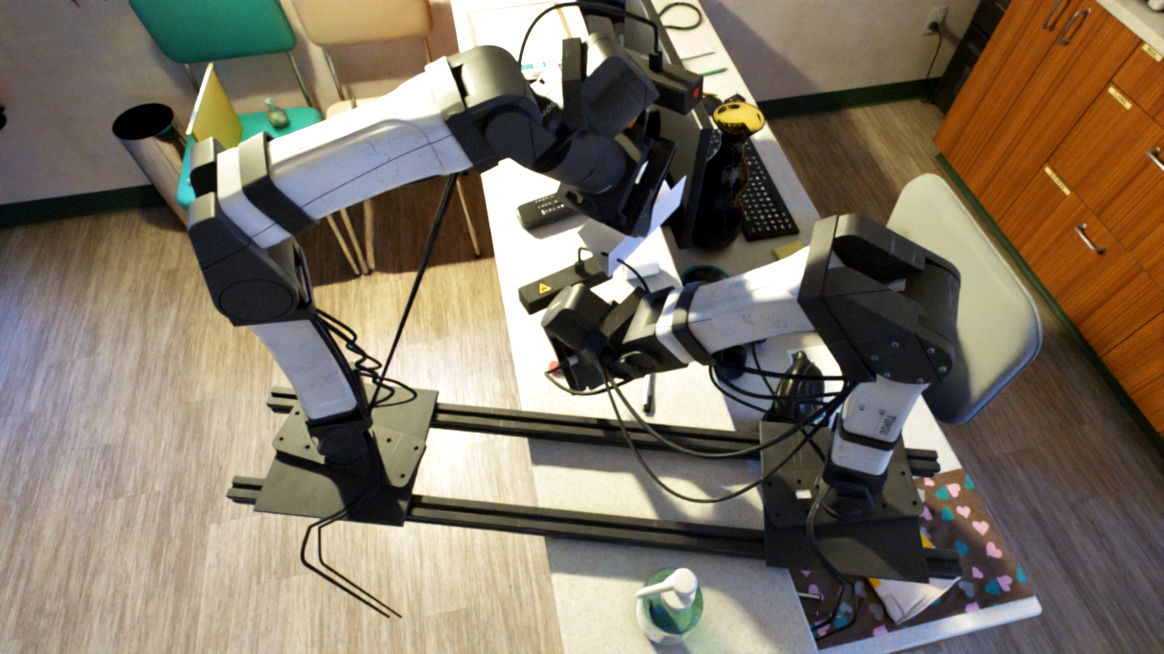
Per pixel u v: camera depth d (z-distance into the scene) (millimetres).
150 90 2204
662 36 1250
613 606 775
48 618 1726
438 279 2384
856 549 779
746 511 841
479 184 2666
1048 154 2146
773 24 2516
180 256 2438
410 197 2621
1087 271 2079
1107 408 2101
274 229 482
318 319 561
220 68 2192
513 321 1009
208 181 484
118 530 1858
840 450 670
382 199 2614
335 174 469
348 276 2389
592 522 806
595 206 620
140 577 1786
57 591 1764
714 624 765
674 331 602
